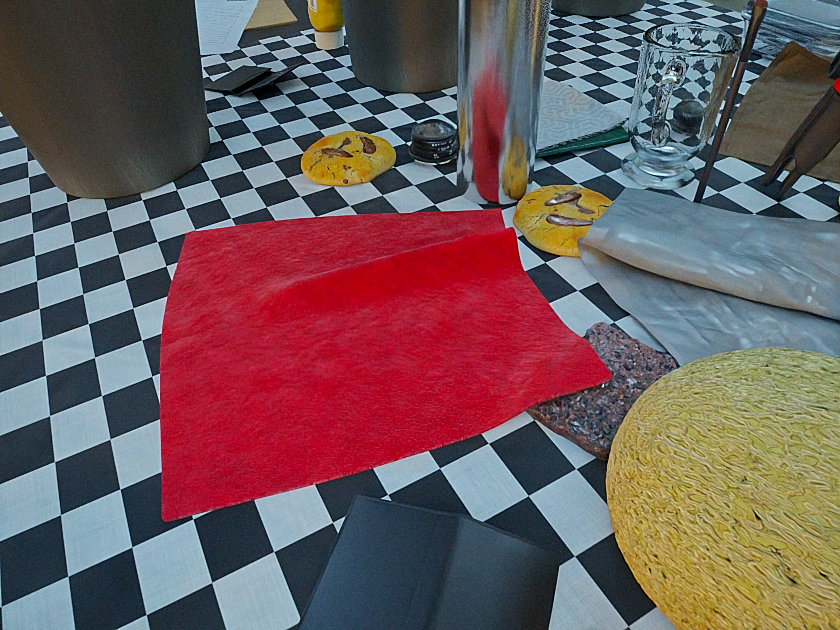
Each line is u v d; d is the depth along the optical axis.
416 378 0.386
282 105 0.708
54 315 0.447
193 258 0.489
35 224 0.541
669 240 0.436
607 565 0.294
